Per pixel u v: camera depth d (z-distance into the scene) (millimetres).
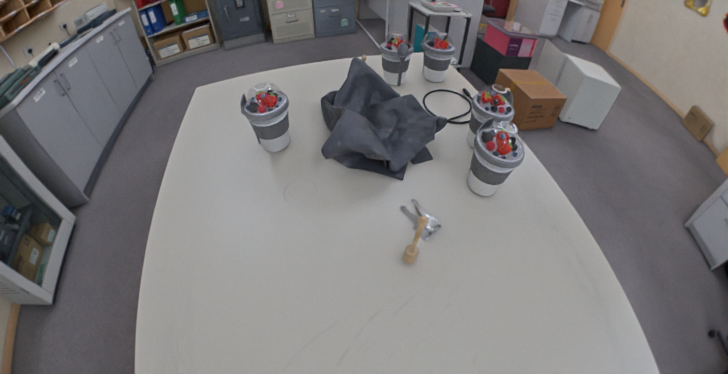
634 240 1145
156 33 2355
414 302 342
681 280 919
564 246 384
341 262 381
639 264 1044
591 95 1576
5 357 500
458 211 435
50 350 691
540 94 1564
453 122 579
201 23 2639
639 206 1303
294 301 343
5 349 526
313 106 623
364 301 344
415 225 415
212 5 2511
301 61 2388
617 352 257
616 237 1171
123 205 1328
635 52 2840
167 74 2470
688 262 981
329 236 407
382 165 496
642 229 1187
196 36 2596
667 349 701
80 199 1288
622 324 283
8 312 662
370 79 559
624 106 2185
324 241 402
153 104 2065
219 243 395
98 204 1327
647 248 1099
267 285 356
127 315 920
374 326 323
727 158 1525
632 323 279
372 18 3259
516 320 316
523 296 337
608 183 1437
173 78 2379
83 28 1404
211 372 272
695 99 1979
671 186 1418
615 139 1762
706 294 804
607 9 3055
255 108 438
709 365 521
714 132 1758
